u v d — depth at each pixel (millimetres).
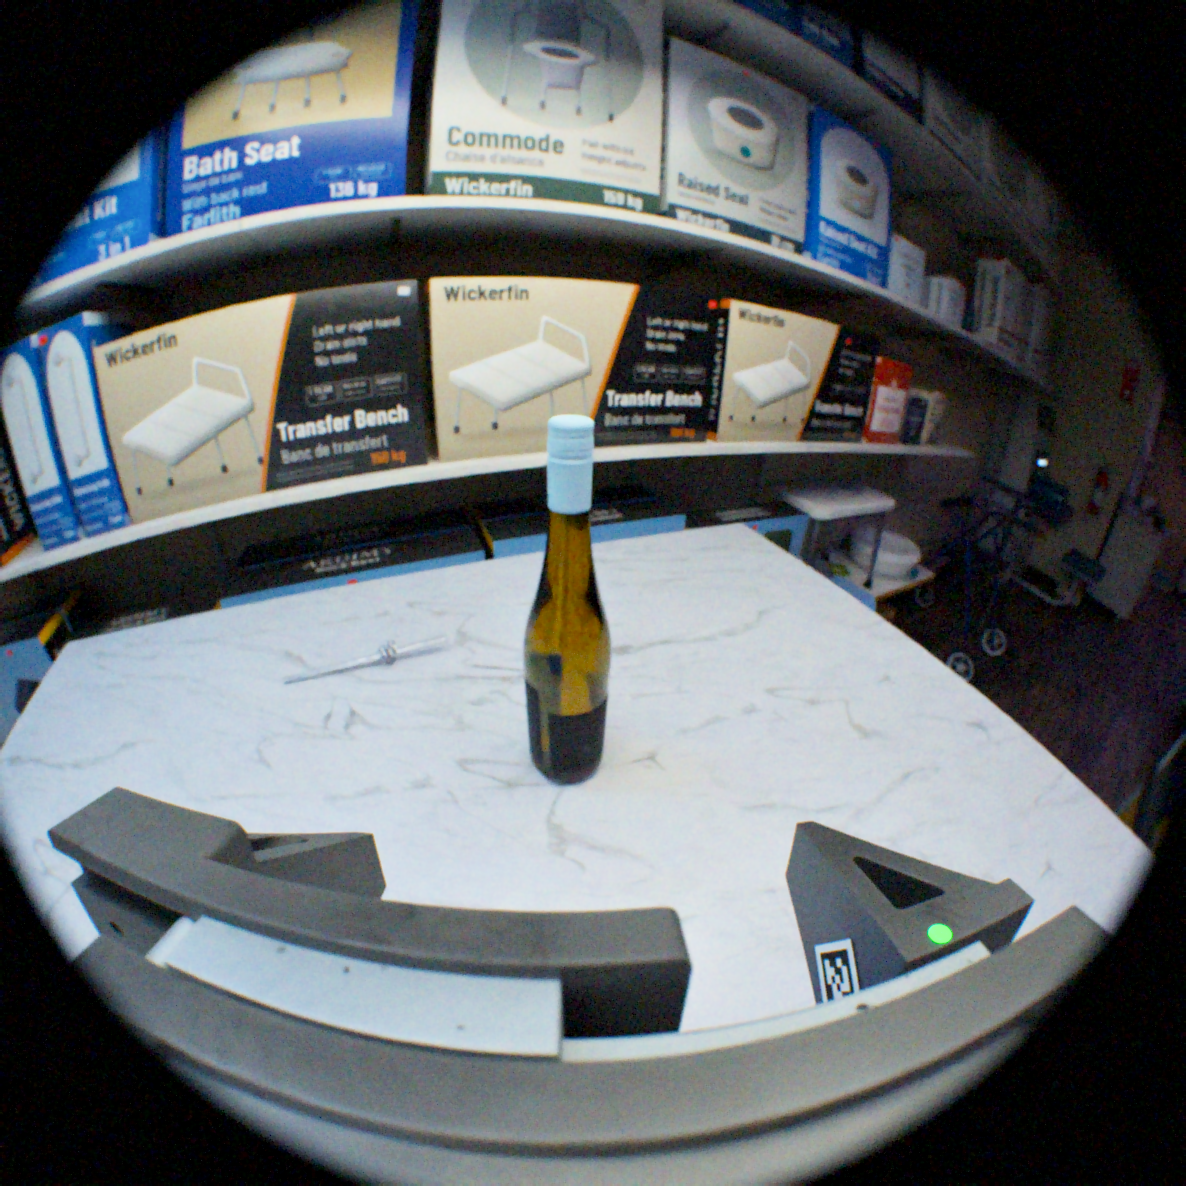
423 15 448
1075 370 2044
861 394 1109
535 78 474
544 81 481
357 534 976
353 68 365
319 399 651
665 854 367
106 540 547
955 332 1129
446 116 473
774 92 580
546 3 378
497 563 813
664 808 409
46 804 279
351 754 443
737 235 758
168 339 482
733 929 302
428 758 449
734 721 506
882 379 1126
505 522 999
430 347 717
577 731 387
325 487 701
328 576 813
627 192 649
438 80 428
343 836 80
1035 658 1944
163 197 378
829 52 525
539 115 520
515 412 802
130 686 475
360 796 400
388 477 740
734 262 937
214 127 328
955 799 383
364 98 406
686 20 488
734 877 344
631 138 589
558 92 501
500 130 517
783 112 613
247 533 1007
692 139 616
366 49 350
